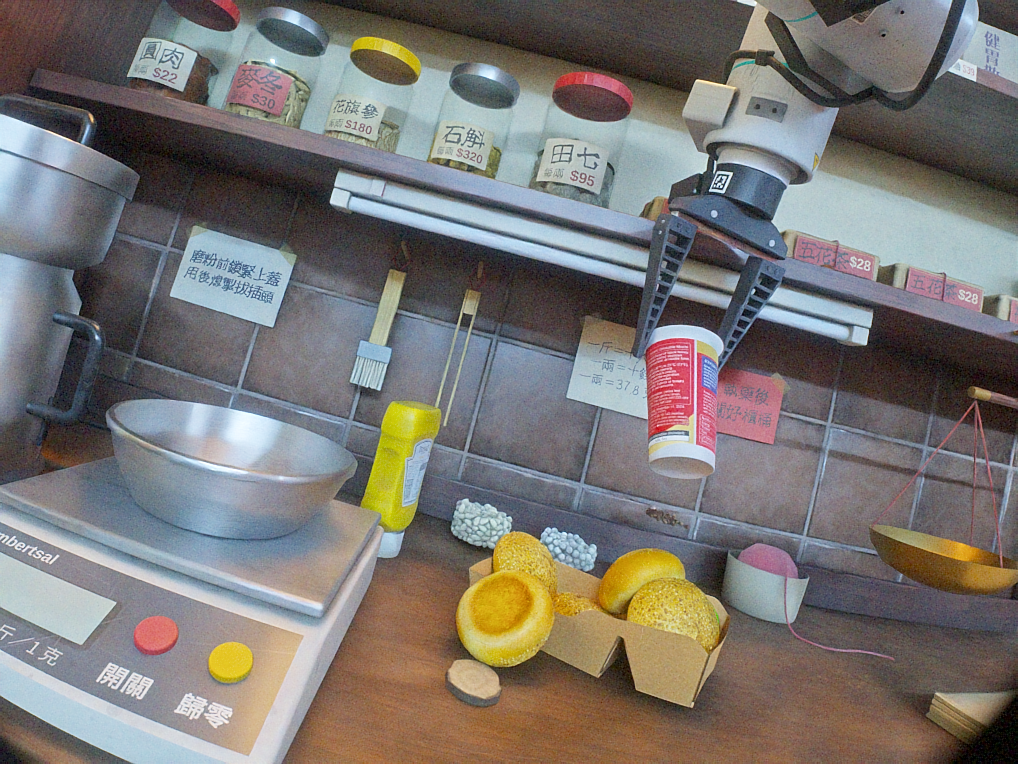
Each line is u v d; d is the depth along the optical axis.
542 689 0.379
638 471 0.747
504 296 0.779
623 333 0.766
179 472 0.307
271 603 0.295
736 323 0.512
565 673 0.409
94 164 0.400
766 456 0.751
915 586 0.711
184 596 0.277
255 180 0.796
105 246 0.445
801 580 0.622
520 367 0.764
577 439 0.752
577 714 0.356
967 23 0.373
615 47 0.754
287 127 0.577
